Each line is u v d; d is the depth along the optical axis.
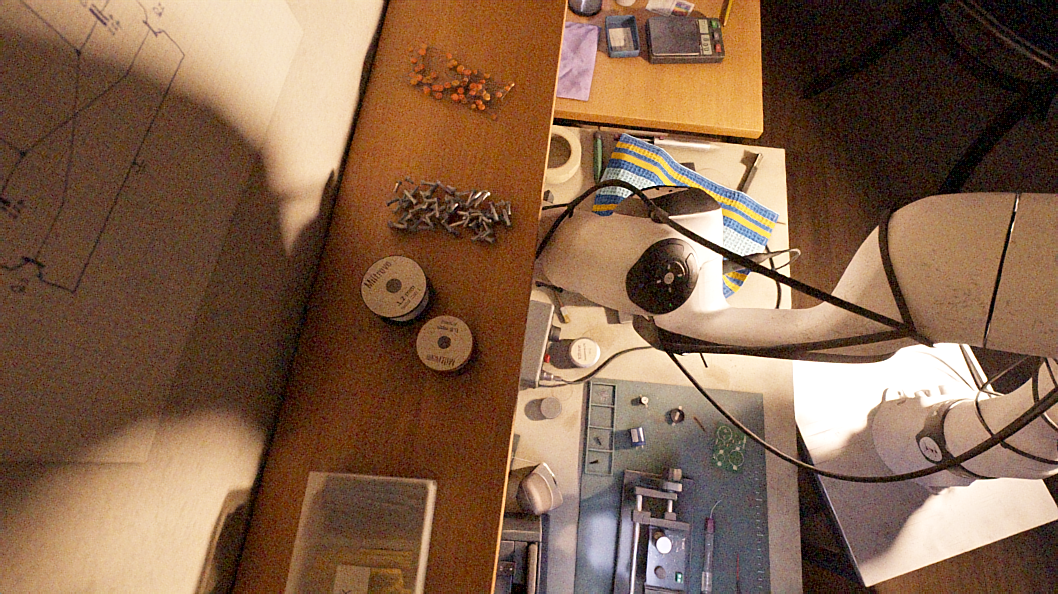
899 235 0.349
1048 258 0.292
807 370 0.900
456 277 0.415
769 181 0.926
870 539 0.817
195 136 0.265
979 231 0.316
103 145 0.214
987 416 0.669
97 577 0.237
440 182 0.442
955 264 0.321
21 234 0.185
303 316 0.405
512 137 0.457
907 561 0.808
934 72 1.925
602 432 0.782
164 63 0.240
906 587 1.385
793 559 0.734
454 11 0.501
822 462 0.852
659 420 0.789
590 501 0.751
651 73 0.971
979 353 1.591
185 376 0.280
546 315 0.746
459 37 0.491
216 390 0.308
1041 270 0.293
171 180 0.252
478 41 0.490
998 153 1.819
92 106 0.207
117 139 0.220
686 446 0.777
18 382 0.190
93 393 0.223
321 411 0.381
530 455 0.772
